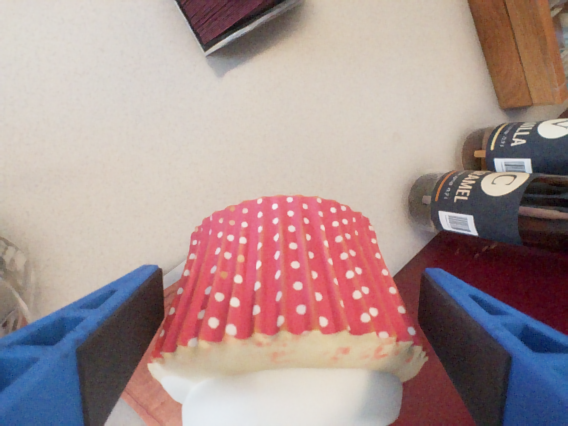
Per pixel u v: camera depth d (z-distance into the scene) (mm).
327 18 419
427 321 99
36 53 304
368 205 474
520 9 470
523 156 454
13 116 302
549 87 498
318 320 80
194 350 84
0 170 302
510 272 421
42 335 70
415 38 479
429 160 513
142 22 336
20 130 305
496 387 66
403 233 505
